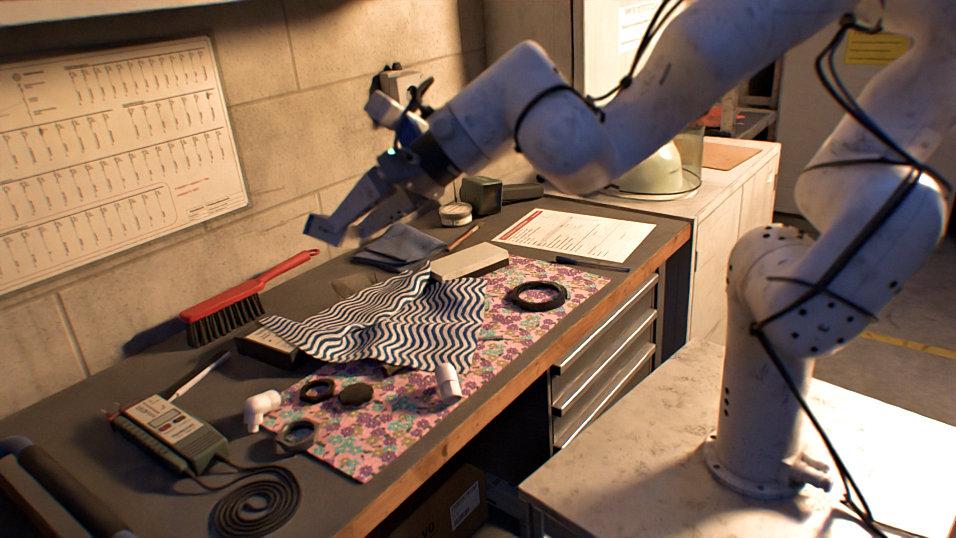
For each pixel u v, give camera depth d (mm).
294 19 1207
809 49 3035
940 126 599
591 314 1118
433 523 1388
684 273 1510
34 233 932
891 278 583
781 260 644
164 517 749
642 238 1367
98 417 933
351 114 1359
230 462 809
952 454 811
